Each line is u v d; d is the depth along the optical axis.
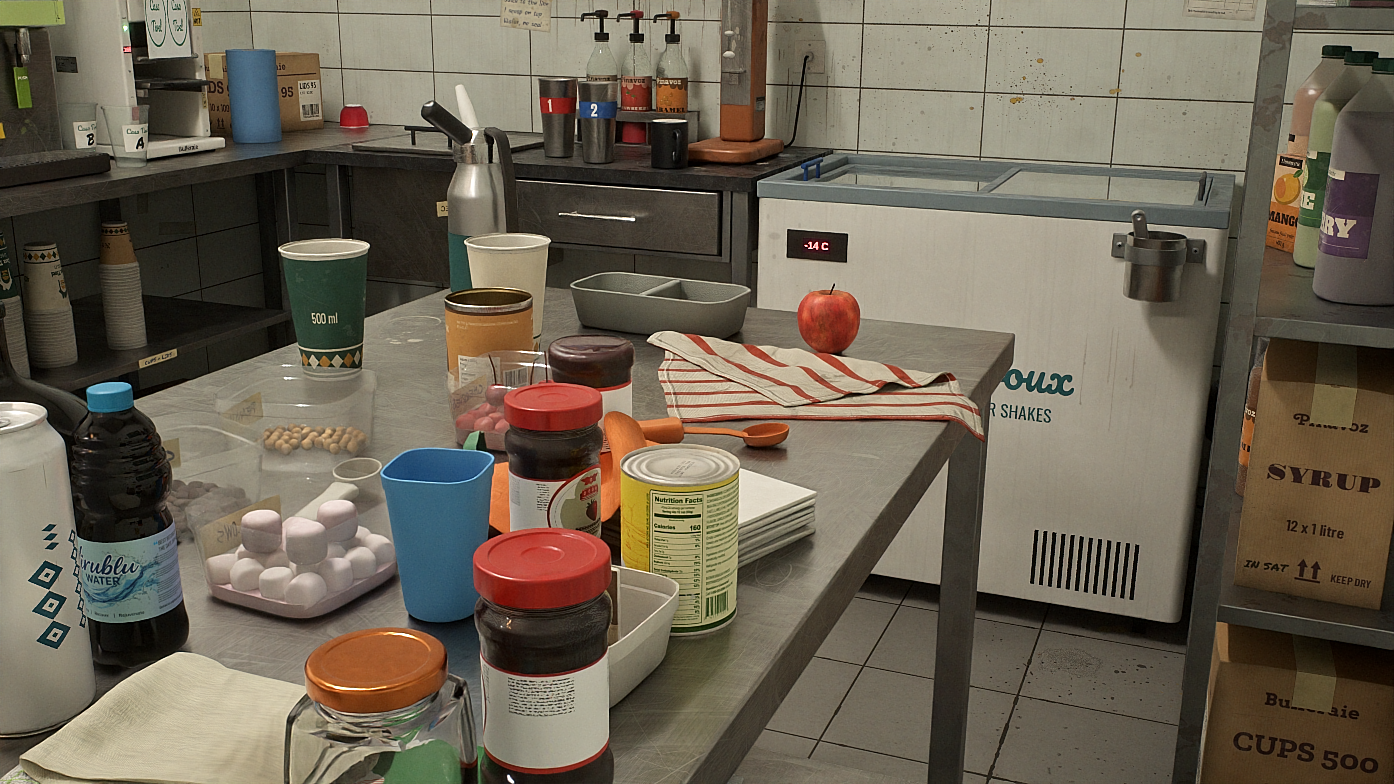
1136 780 2.289
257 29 3.875
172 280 3.704
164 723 0.672
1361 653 1.837
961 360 1.502
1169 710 2.515
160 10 2.960
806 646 0.888
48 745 0.633
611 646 0.739
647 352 1.519
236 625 0.858
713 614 0.855
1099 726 2.457
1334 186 1.692
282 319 3.238
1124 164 3.103
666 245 2.913
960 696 1.712
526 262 1.399
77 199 2.587
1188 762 1.813
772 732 2.424
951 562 1.670
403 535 0.841
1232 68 2.969
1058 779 2.289
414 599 0.856
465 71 3.664
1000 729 2.443
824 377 1.411
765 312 1.716
